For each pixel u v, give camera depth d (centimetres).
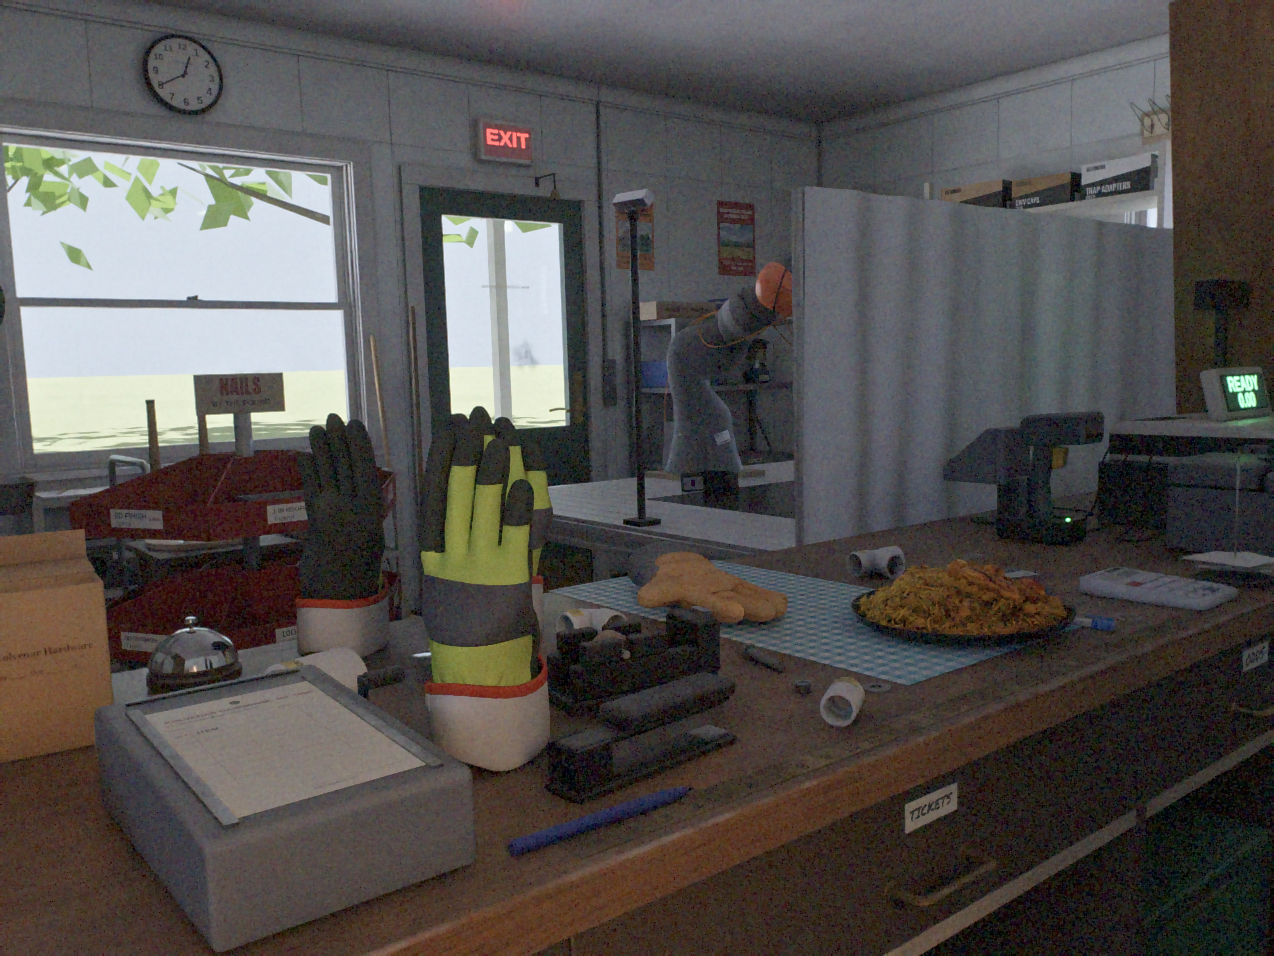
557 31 454.6
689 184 583.8
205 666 97.0
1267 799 150.8
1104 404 241.4
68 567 87.8
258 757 61.3
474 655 73.0
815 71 528.6
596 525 235.8
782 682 94.7
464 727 73.0
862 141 620.7
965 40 484.2
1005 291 212.1
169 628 255.2
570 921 59.8
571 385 544.0
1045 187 496.1
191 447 431.1
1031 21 459.5
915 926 86.2
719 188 598.0
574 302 541.5
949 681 93.6
